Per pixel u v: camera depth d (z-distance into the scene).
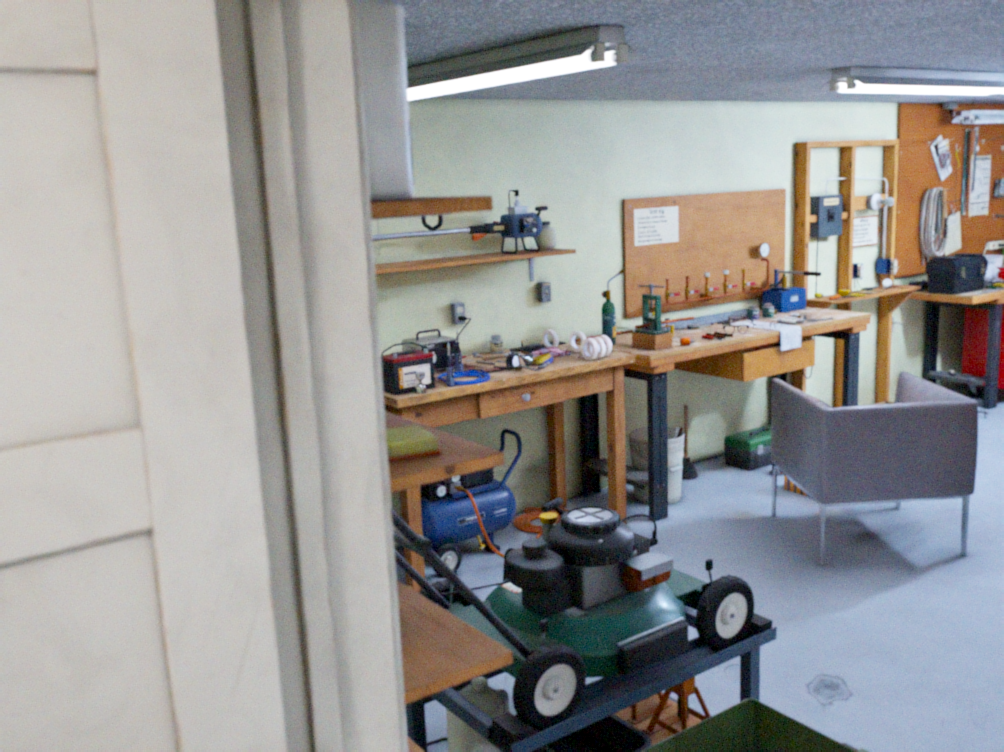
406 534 2.050
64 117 0.847
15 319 0.847
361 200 1.059
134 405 0.915
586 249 5.274
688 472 5.682
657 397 4.915
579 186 5.186
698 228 5.715
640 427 5.697
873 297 6.840
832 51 3.378
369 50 1.189
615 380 4.735
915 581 4.185
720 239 5.836
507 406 4.359
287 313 1.016
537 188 5.028
